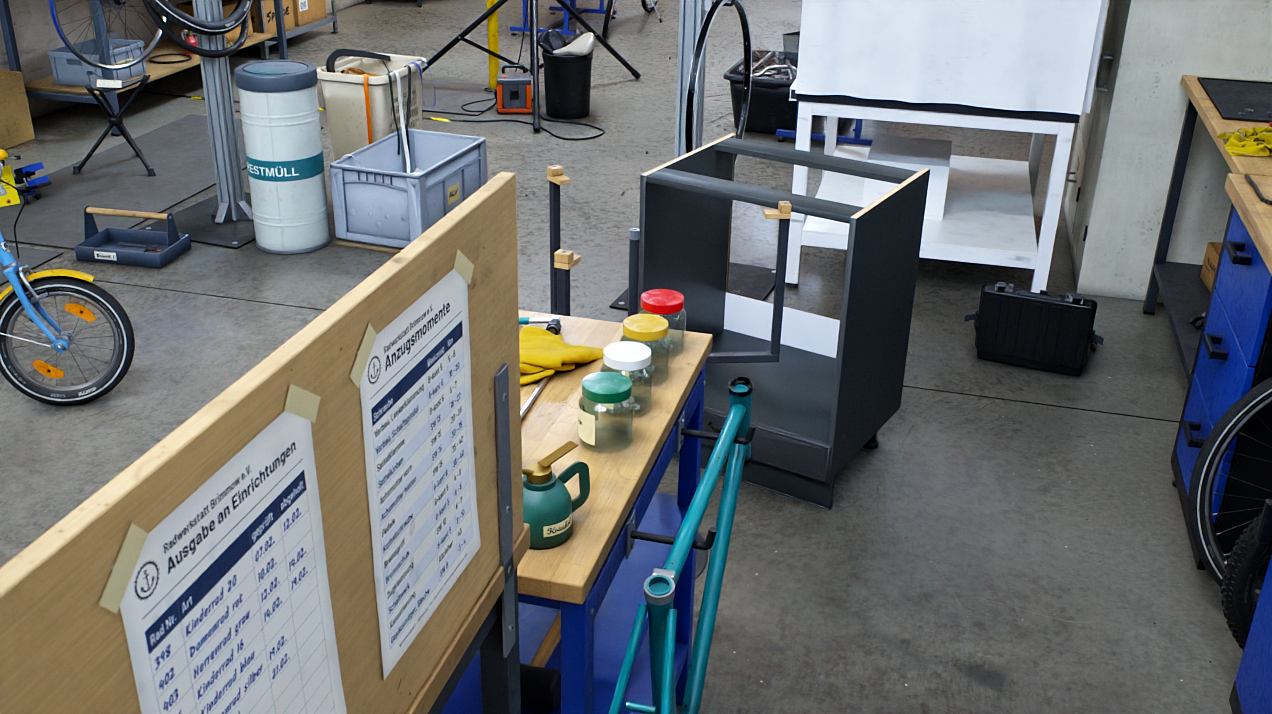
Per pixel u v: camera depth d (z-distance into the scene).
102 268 4.762
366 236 4.996
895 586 3.000
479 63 8.145
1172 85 4.333
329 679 0.923
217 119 5.076
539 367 2.071
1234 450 2.849
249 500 0.779
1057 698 2.647
